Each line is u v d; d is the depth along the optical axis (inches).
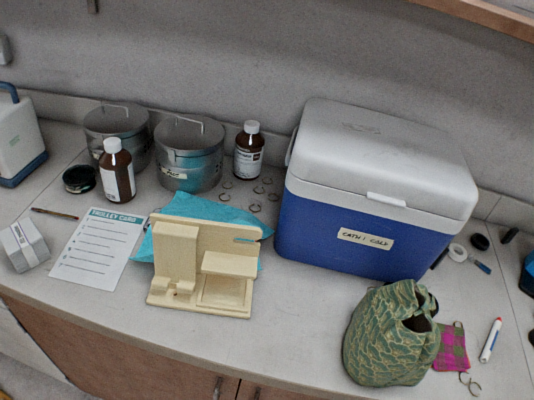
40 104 39.59
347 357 21.85
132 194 31.51
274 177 36.93
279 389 24.68
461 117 30.04
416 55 27.51
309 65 30.70
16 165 30.32
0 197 30.01
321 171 22.15
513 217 34.73
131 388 35.66
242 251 24.22
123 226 29.38
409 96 30.21
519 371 22.68
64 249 26.72
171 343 22.43
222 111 36.10
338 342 23.86
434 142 25.54
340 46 28.80
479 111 29.09
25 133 30.31
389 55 28.19
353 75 30.31
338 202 23.40
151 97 36.75
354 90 31.26
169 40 31.84
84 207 30.51
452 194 20.96
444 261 30.80
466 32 24.86
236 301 25.05
